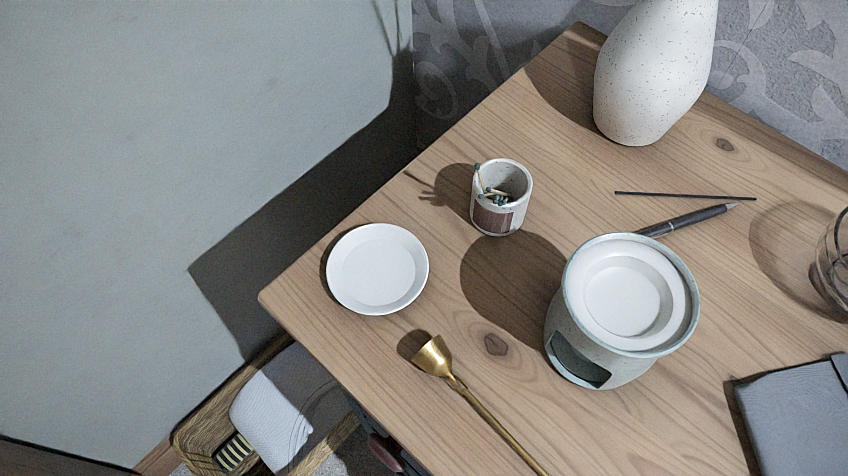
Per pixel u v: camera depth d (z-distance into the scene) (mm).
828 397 440
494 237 528
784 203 544
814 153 576
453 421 443
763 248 519
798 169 565
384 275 505
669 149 580
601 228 532
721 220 535
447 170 569
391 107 1089
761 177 560
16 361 746
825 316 483
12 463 753
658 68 480
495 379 460
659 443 432
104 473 1007
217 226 906
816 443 421
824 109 561
